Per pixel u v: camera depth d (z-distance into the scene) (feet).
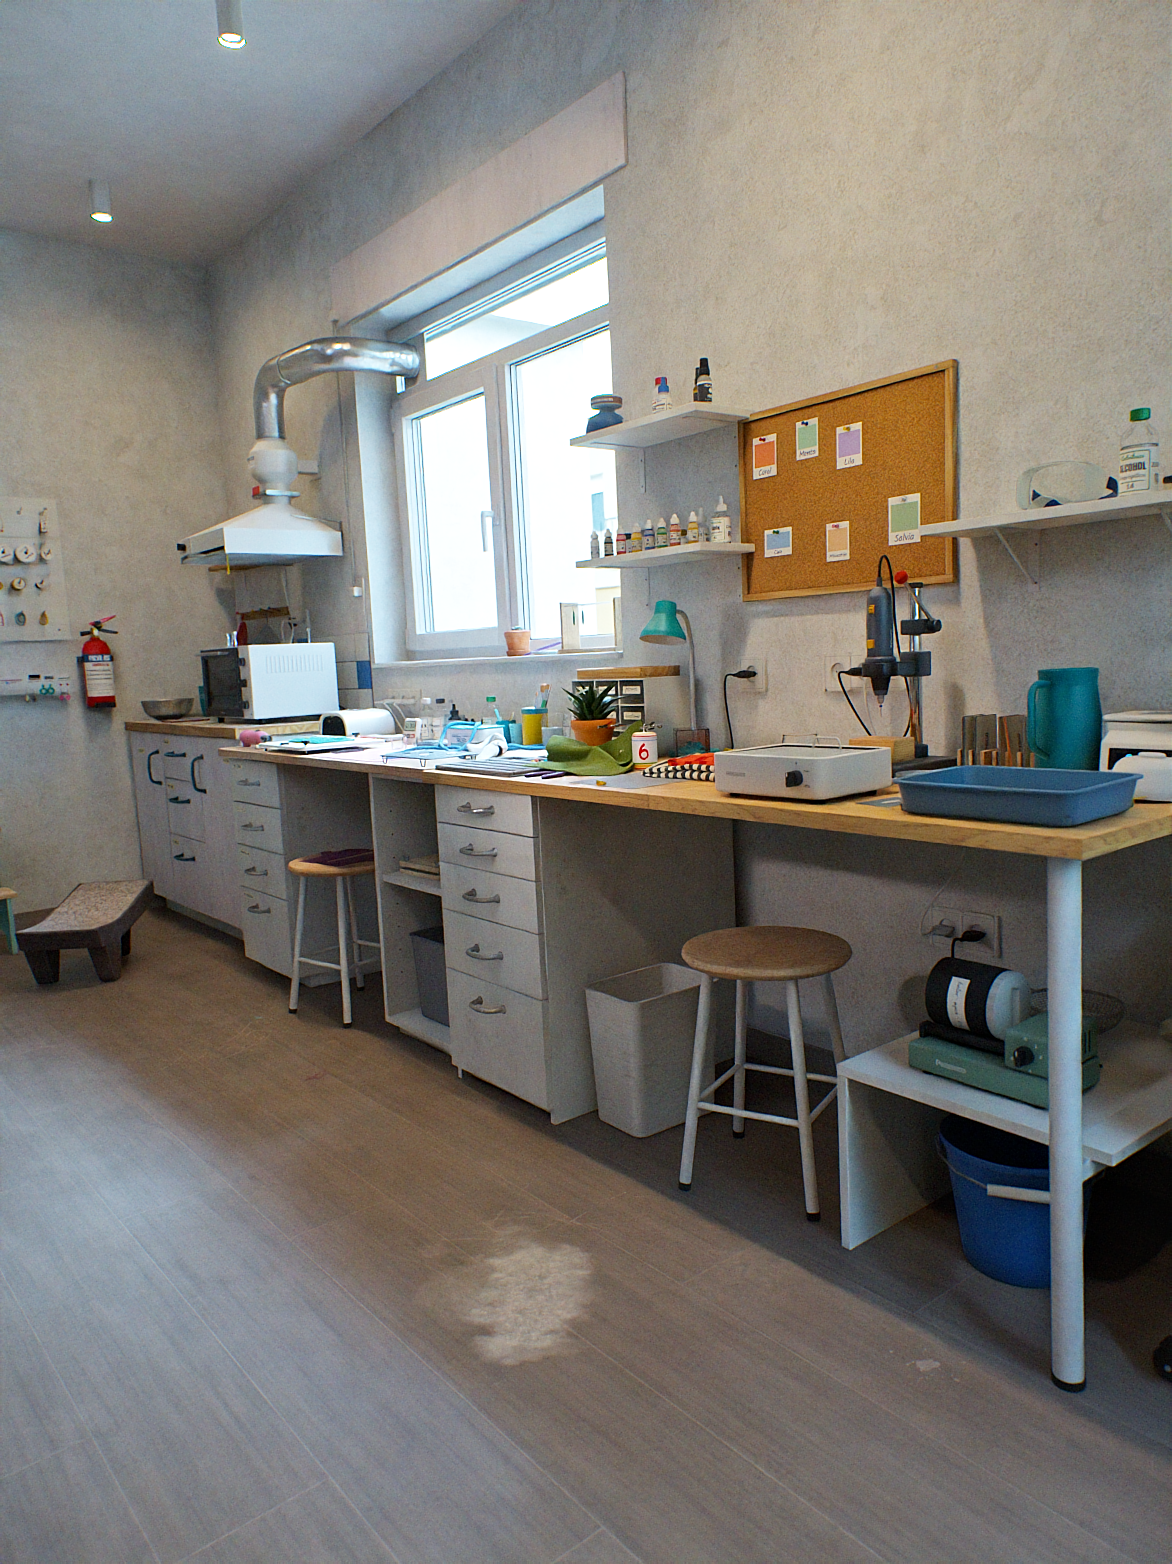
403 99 11.501
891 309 7.363
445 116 11.015
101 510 15.269
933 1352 5.262
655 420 8.302
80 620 15.183
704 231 8.556
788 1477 4.527
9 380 14.497
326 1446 4.832
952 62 6.867
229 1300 5.968
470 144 10.749
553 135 9.737
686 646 9.197
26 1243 6.695
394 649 13.537
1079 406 6.474
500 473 11.677
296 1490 4.592
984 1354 5.235
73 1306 6.003
